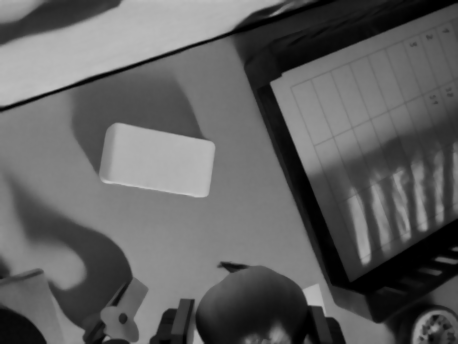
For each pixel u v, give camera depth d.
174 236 0.467
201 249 0.475
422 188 0.561
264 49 0.448
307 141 0.514
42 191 0.429
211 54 0.488
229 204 0.487
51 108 0.435
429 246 0.562
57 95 0.437
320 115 0.520
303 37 0.481
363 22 0.543
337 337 0.231
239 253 0.488
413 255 0.554
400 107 0.556
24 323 0.275
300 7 0.522
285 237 0.506
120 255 0.449
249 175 0.496
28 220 0.425
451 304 0.574
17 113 0.425
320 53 0.525
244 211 0.492
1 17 0.224
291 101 0.510
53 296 0.429
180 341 0.213
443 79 0.578
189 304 0.247
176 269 0.466
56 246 0.431
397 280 0.528
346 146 0.529
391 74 0.554
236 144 0.493
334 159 0.524
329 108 0.524
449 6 0.586
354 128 0.534
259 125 0.502
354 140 0.533
